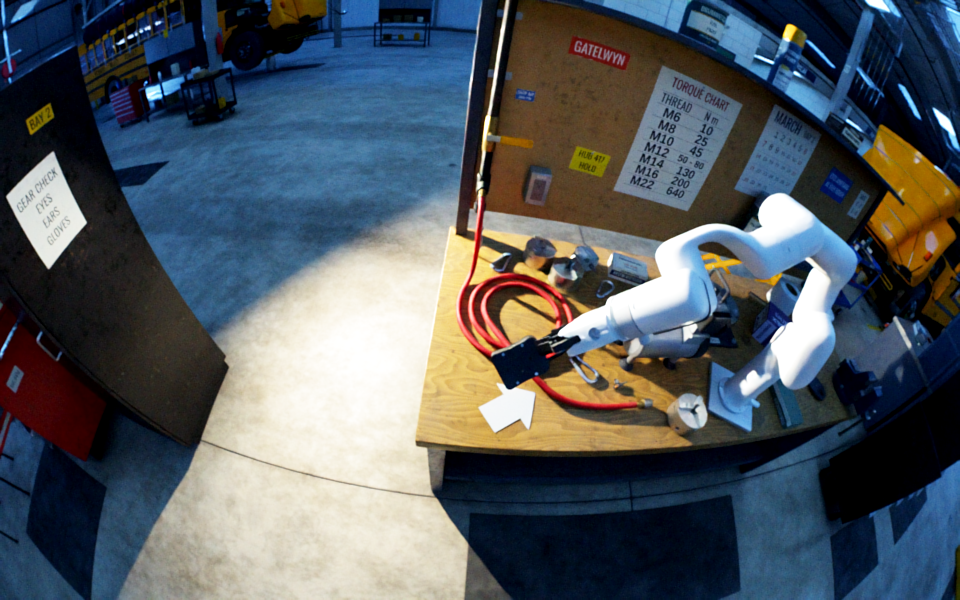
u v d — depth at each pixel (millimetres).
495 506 1318
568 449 694
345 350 1736
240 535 1000
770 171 819
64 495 630
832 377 913
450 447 687
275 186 2703
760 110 677
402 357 1762
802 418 734
